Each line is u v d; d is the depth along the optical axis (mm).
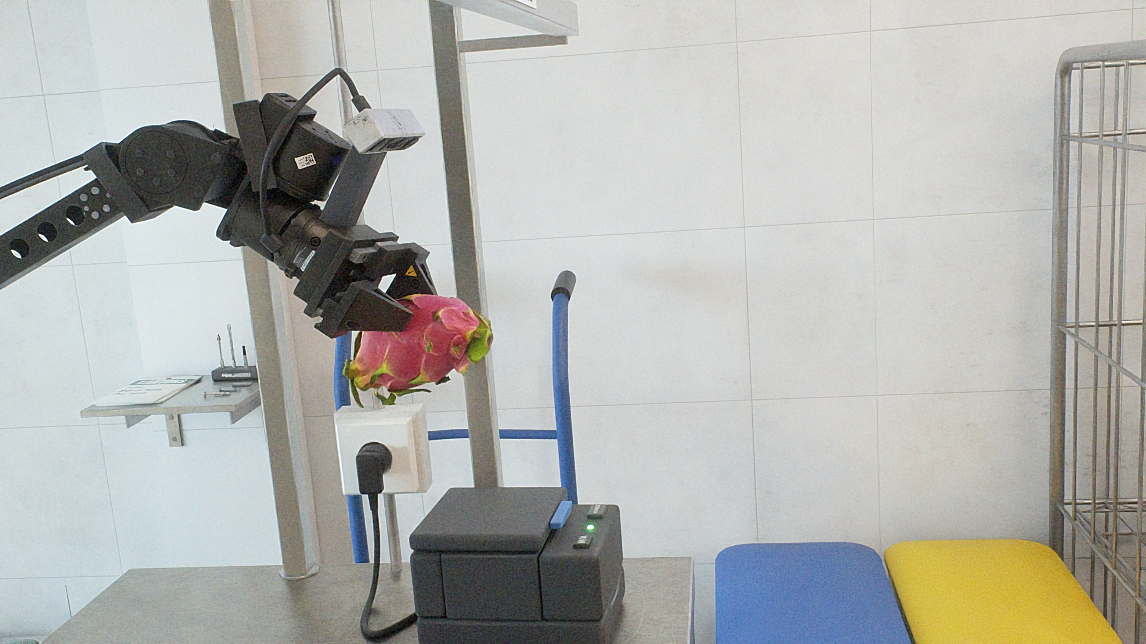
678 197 1870
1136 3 1727
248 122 854
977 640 1470
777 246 1867
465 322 860
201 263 1935
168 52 1865
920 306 1860
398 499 2043
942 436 1901
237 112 852
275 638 1178
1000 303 1844
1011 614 1530
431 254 1941
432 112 1889
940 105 1791
